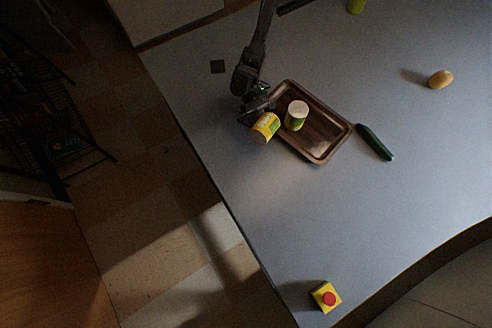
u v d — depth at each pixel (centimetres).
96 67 205.9
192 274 162.7
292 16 123.2
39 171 164.8
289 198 95.8
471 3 127.0
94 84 201.1
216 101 107.0
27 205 139.5
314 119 104.6
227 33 118.2
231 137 102.3
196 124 103.3
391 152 103.6
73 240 153.8
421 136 106.5
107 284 158.9
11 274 114.2
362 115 108.3
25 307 112.2
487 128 108.6
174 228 170.7
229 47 115.8
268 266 88.1
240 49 115.8
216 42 116.3
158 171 182.2
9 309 108.4
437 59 118.7
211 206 176.3
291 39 118.9
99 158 183.0
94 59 208.0
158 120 194.4
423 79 115.3
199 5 201.2
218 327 154.6
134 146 187.1
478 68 117.3
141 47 214.1
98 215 171.0
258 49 81.1
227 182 96.5
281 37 119.0
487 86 114.6
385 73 115.5
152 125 192.9
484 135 107.7
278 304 159.9
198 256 166.1
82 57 207.8
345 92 111.4
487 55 119.2
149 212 173.1
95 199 174.1
